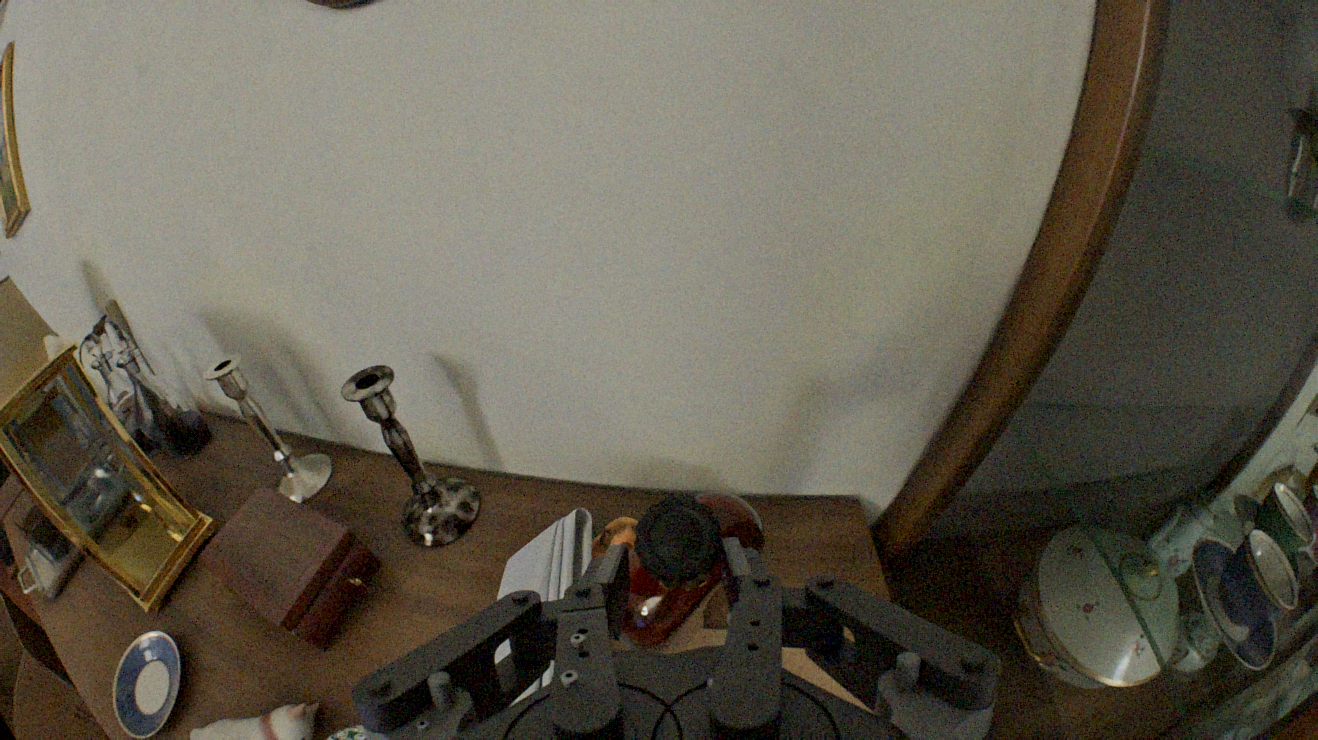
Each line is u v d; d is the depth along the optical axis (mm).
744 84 222
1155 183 184
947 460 355
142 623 184
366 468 448
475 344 360
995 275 279
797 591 102
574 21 203
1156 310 248
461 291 327
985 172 233
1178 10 97
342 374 402
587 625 78
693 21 201
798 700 55
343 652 257
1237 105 111
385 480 436
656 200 273
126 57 149
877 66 205
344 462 451
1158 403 317
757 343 339
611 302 325
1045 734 235
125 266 319
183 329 386
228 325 372
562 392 388
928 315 308
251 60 195
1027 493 424
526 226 289
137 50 150
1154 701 199
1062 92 185
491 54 215
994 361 298
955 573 437
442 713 57
